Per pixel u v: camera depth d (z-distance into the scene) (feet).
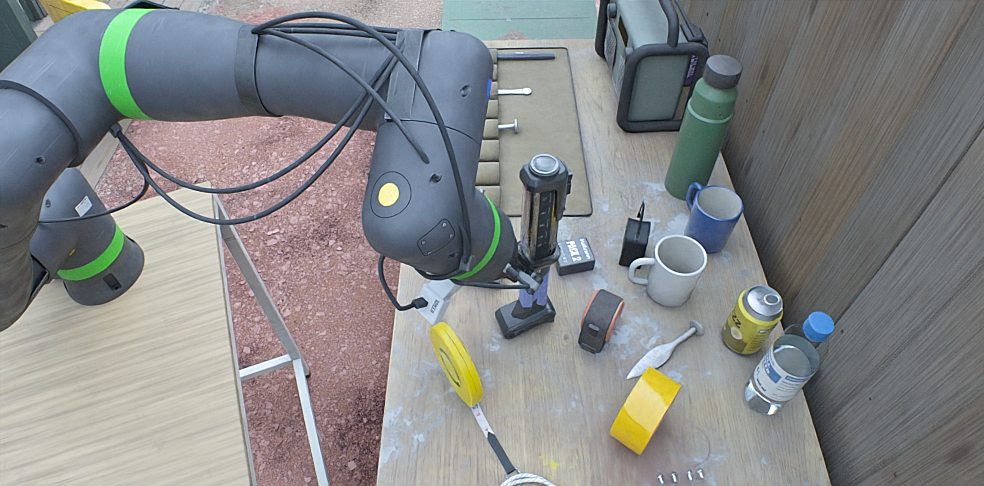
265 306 5.070
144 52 1.910
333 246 7.287
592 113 4.271
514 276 2.203
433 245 1.737
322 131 8.642
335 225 7.503
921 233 2.143
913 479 2.150
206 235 3.715
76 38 1.955
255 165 8.231
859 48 2.522
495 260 2.098
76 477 2.745
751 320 2.789
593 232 3.573
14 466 2.770
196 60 1.903
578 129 4.151
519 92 4.406
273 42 1.906
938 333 2.040
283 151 8.395
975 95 1.827
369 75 1.806
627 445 2.597
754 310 2.763
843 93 2.675
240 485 2.733
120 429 2.908
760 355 3.027
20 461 2.788
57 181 2.941
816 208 2.946
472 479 2.678
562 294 3.297
